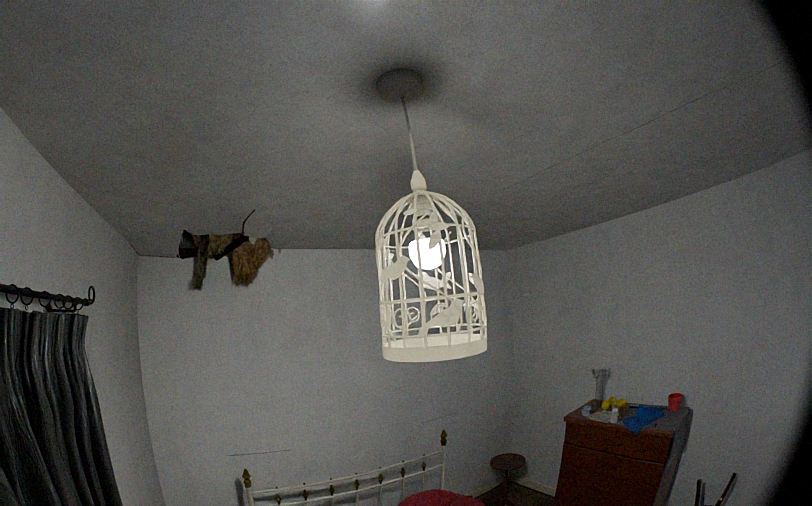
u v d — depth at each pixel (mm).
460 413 2407
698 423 855
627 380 1539
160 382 1775
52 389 499
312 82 579
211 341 1931
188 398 1814
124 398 1332
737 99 263
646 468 889
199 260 1876
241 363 1966
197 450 1758
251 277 1936
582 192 1224
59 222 788
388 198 1302
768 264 497
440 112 692
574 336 2076
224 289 2015
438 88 600
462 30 427
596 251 1909
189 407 1804
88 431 614
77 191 902
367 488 1764
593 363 1865
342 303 2249
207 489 1713
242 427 1885
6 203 484
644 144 698
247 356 1986
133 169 838
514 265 2754
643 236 1504
